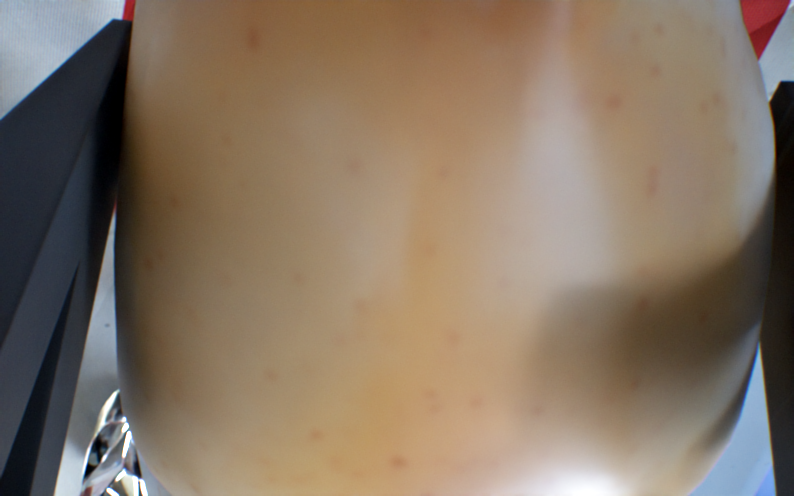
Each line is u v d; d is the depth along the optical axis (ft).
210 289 0.292
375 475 0.299
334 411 0.291
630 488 0.309
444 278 0.275
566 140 0.268
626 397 0.293
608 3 0.260
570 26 0.258
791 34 0.701
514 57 0.260
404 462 0.296
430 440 0.293
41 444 0.295
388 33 0.262
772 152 0.309
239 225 0.283
